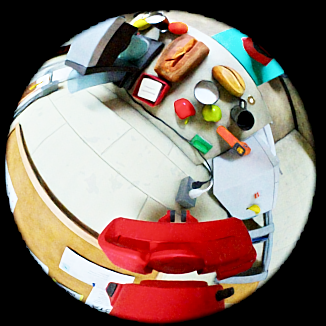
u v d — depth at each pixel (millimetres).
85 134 260
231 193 350
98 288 66
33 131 106
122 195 273
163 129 496
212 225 107
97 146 278
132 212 269
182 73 227
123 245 83
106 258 147
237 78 157
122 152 329
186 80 290
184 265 62
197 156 535
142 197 309
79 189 200
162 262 67
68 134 217
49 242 64
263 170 226
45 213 95
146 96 336
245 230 77
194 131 444
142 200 305
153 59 247
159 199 344
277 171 183
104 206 227
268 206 299
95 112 311
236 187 318
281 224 275
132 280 136
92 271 97
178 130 472
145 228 116
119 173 295
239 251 52
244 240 63
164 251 69
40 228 63
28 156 89
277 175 190
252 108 241
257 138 313
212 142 444
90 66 102
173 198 384
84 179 219
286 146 527
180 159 515
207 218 467
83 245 131
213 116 296
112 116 358
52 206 116
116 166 297
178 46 137
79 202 187
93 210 203
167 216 155
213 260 55
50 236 77
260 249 326
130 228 114
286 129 486
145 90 317
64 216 130
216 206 575
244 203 360
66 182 179
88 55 68
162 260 66
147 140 426
